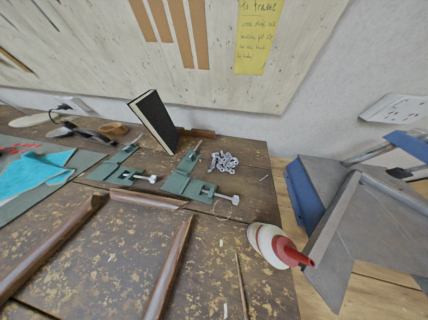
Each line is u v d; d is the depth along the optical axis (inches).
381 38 7.49
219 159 13.13
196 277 6.56
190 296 6.04
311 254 6.94
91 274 6.52
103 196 10.05
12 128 18.06
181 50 9.42
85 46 10.77
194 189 10.72
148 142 16.39
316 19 6.72
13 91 21.57
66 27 9.73
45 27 10.06
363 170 13.52
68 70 13.52
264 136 17.96
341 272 6.92
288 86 10.11
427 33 6.98
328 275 6.80
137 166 12.85
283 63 8.80
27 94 21.46
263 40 7.93
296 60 8.49
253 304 5.91
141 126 19.92
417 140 8.50
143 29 8.76
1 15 9.17
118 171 12.05
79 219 8.09
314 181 12.06
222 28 7.85
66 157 13.26
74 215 8.13
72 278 6.38
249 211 9.48
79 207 8.58
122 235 7.95
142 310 5.66
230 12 7.16
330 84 10.25
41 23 9.86
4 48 12.74
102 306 5.71
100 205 9.46
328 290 6.36
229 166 12.67
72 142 15.81
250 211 9.48
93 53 11.17
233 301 5.96
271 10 6.77
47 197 9.82
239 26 7.59
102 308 5.67
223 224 8.68
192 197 10.11
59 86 16.21
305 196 13.06
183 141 16.87
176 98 13.78
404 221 9.28
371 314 8.16
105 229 8.19
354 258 7.42
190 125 19.37
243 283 6.44
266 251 5.15
